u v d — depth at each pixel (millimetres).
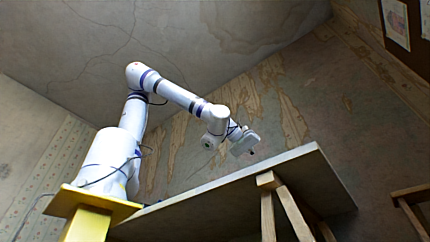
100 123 3166
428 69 1093
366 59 1641
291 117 1779
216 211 1109
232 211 1115
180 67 2514
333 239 1050
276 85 2105
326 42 2005
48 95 2762
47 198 2320
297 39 2298
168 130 2957
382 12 1227
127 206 645
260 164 837
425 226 822
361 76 1588
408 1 969
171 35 2234
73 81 2616
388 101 1373
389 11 1152
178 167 2357
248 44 2329
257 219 1212
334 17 2126
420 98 1270
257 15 2111
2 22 2094
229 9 2064
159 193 2313
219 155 2061
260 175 833
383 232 1051
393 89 1395
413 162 1127
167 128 3006
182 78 2627
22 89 2608
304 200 1038
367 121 1385
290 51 2260
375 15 1336
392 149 1217
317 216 1111
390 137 1255
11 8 2006
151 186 2476
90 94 2768
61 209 648
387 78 1459
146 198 2409
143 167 2825
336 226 1181
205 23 2154
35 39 2225
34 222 2142
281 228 1352
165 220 1184
